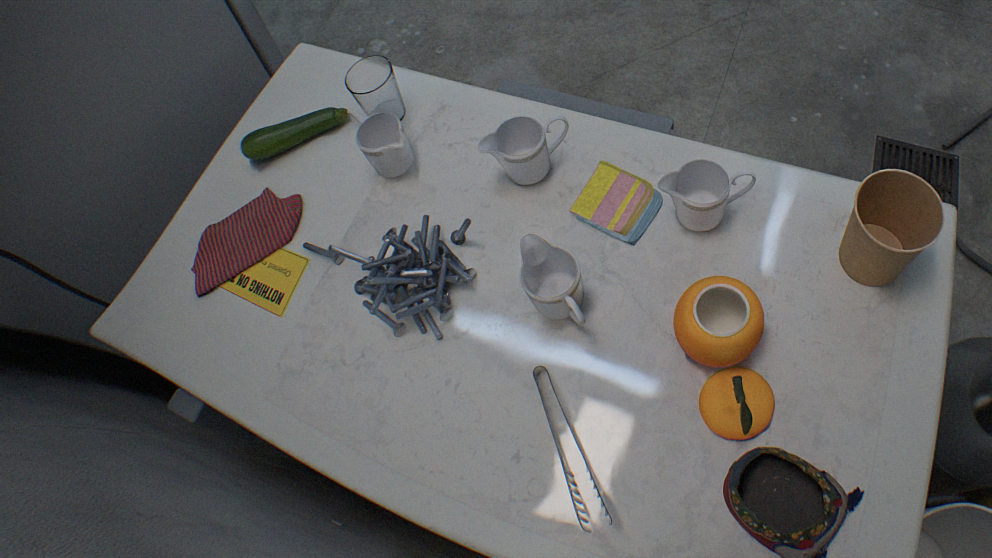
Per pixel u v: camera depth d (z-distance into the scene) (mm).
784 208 873
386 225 839
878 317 773
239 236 800
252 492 698
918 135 2042
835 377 725
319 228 831
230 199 851
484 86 2138
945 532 1138
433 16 2358
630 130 953
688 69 2200
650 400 707
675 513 624
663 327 765
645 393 713
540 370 717
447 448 657
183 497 542
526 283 741
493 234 838
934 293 794
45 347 1002
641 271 812
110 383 926
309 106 971
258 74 1123
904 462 657
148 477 554
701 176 851
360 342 731
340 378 698
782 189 894
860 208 807
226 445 923
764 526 568
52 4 675
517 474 645
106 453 573
